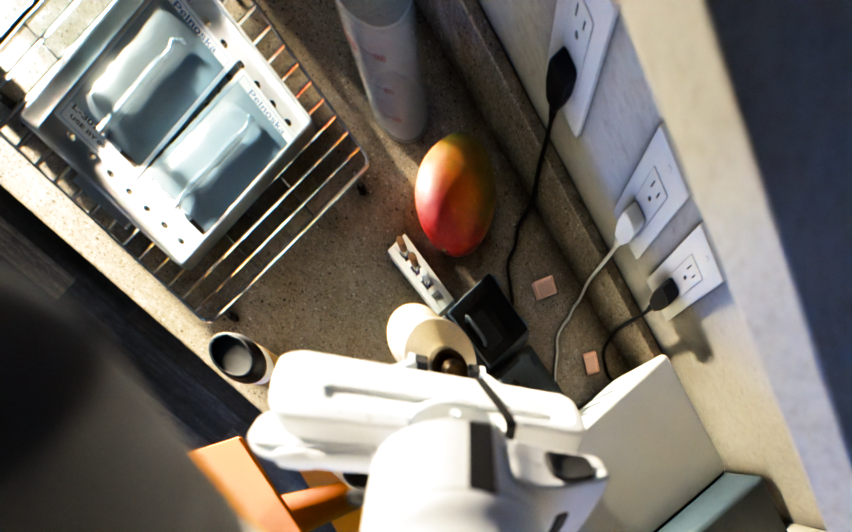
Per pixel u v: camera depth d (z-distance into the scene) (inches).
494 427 7.00
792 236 4.02
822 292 4.34
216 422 47.40
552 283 20.86
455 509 3.91
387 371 7.23
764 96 3.48
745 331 14.89
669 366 16.40
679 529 18.14
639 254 16.19
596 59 11.65
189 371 44.91
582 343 22.45
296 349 19.09
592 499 6.47
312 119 16.28
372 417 6.03
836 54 3.51
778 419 16.93
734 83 3.40
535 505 5.16
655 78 3.87
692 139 4.00
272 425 5.84
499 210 19.09
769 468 20.16
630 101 12.03
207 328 17.93
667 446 17.79
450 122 17.42
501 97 15.64
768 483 21.27
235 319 17.91
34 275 38.94
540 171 16.98
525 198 19.18
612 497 18.05
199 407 46.41
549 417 8.21
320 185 16.29
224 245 17.03
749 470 21.91
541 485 5.10
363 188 17.26
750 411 18.09
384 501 4.16
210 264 17.14
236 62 14.34
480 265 19.74
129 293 16.84
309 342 19.12
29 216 37.40
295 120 15.29
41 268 38.88
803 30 3.37
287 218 16.41
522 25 13.22
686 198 12.60
